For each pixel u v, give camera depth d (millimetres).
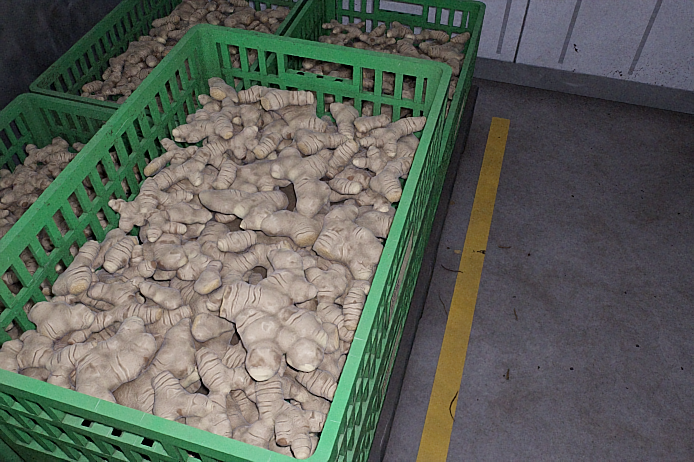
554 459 1062
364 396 696
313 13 1429
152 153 868
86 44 1290
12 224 1026
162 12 1547
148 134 847
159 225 750
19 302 666
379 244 732
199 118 883
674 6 1526
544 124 1683
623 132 1661
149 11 1491
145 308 672
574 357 1196
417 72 863
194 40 908
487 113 1716
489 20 1693
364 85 1300
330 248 723
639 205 1475
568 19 1627
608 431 1096
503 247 1384
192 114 905
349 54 874
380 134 864
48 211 676
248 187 809
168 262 722
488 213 1456
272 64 1238
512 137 1645
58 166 1143
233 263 718
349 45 1471
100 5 1497
